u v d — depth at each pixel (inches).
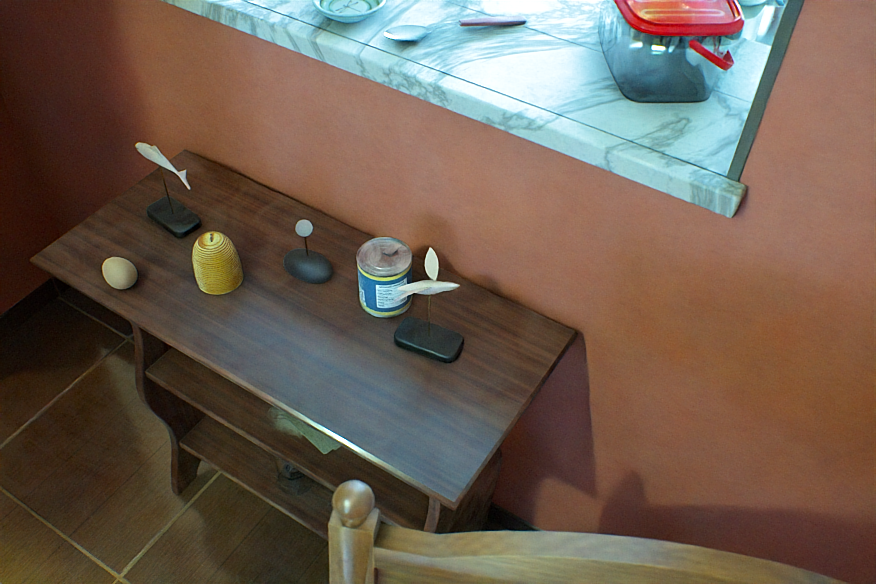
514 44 41.51
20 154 70.55
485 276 47.56
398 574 29.00
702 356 42.13
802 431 41.58
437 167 44.05
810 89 30.46
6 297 75.66
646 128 36.88
